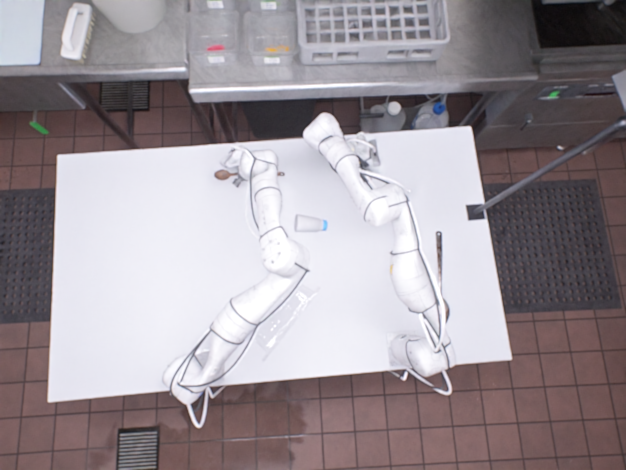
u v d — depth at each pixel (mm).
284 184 1533
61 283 1448
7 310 2149
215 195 1520
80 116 2381
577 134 2065
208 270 1465
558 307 2204
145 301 1441
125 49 1470
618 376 2148
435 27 1514
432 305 1087
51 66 1440
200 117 1889
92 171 1531
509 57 1512
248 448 2049
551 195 2323
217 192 1523
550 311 2205
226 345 1046
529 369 2146
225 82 1474
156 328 1423
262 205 1081
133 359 1402
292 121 2163
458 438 2075
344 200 1525
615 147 2399
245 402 2091
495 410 2104
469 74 1463
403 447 2062
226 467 2031
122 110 2390
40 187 2294
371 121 2271
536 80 1555
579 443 2081
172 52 1471
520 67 1505
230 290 1453
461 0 1556
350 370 1406
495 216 2293
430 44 1410
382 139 1575
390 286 1465
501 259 2246
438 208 1525
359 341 1426
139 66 1445
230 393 2098
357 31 1511
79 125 2370
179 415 2074
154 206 1508
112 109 2390
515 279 2238
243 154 1172
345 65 1495
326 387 2111
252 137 2374
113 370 1394
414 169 1554
